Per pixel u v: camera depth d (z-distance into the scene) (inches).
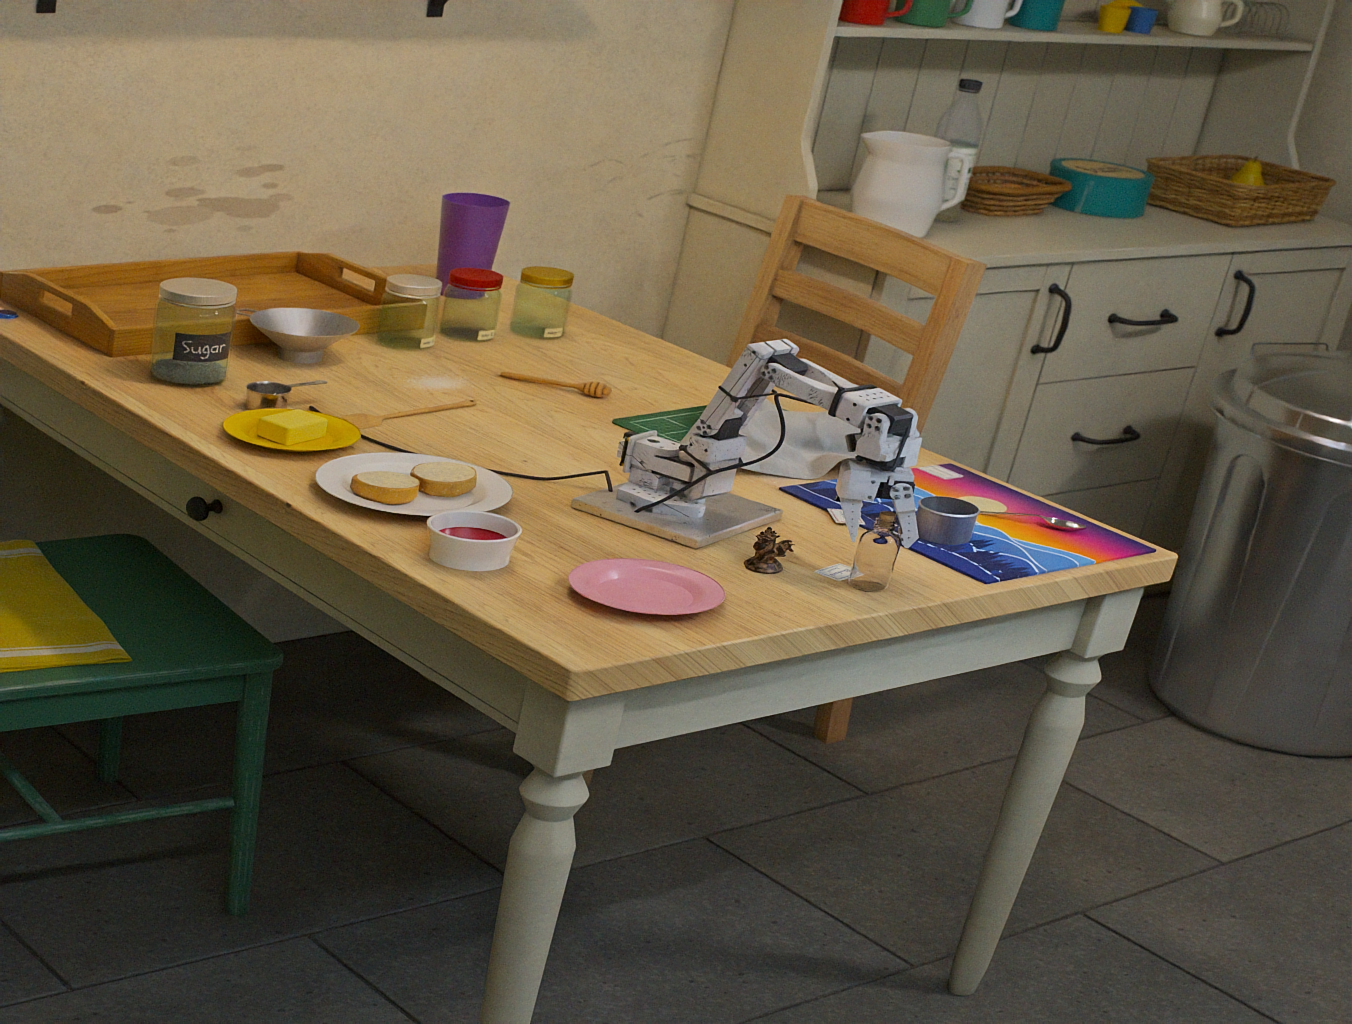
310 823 119.11
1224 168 167.40
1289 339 160.06
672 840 122.22
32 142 114.11
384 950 107.93
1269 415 135.10
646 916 114.09
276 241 125.98
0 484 119.15
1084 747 140.08
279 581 96.48
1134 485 156.90
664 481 95.98
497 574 87.16
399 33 123.81
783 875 119.94
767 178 137.16
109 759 119.81
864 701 142.96
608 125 135.75
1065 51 155.09
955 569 93.55
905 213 135.58
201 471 96.62
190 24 116.01
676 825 123.94
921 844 125.18
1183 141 167.64
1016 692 147.16
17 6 109.85
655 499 94.63
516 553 89.51
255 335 112.04
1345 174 165.09
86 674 98.26
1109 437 152.29
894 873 121.58
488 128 130.65
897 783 132.24
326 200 126.57
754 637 84.30
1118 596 98.75
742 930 113.86
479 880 115.56
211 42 117.27
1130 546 98.68
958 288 122.64
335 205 127.10
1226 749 142.24
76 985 101.55
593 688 80.33
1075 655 100.51
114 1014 99.74
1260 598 138.25
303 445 98.22
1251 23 160.90
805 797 129.07
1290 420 133.83
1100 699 147.80
